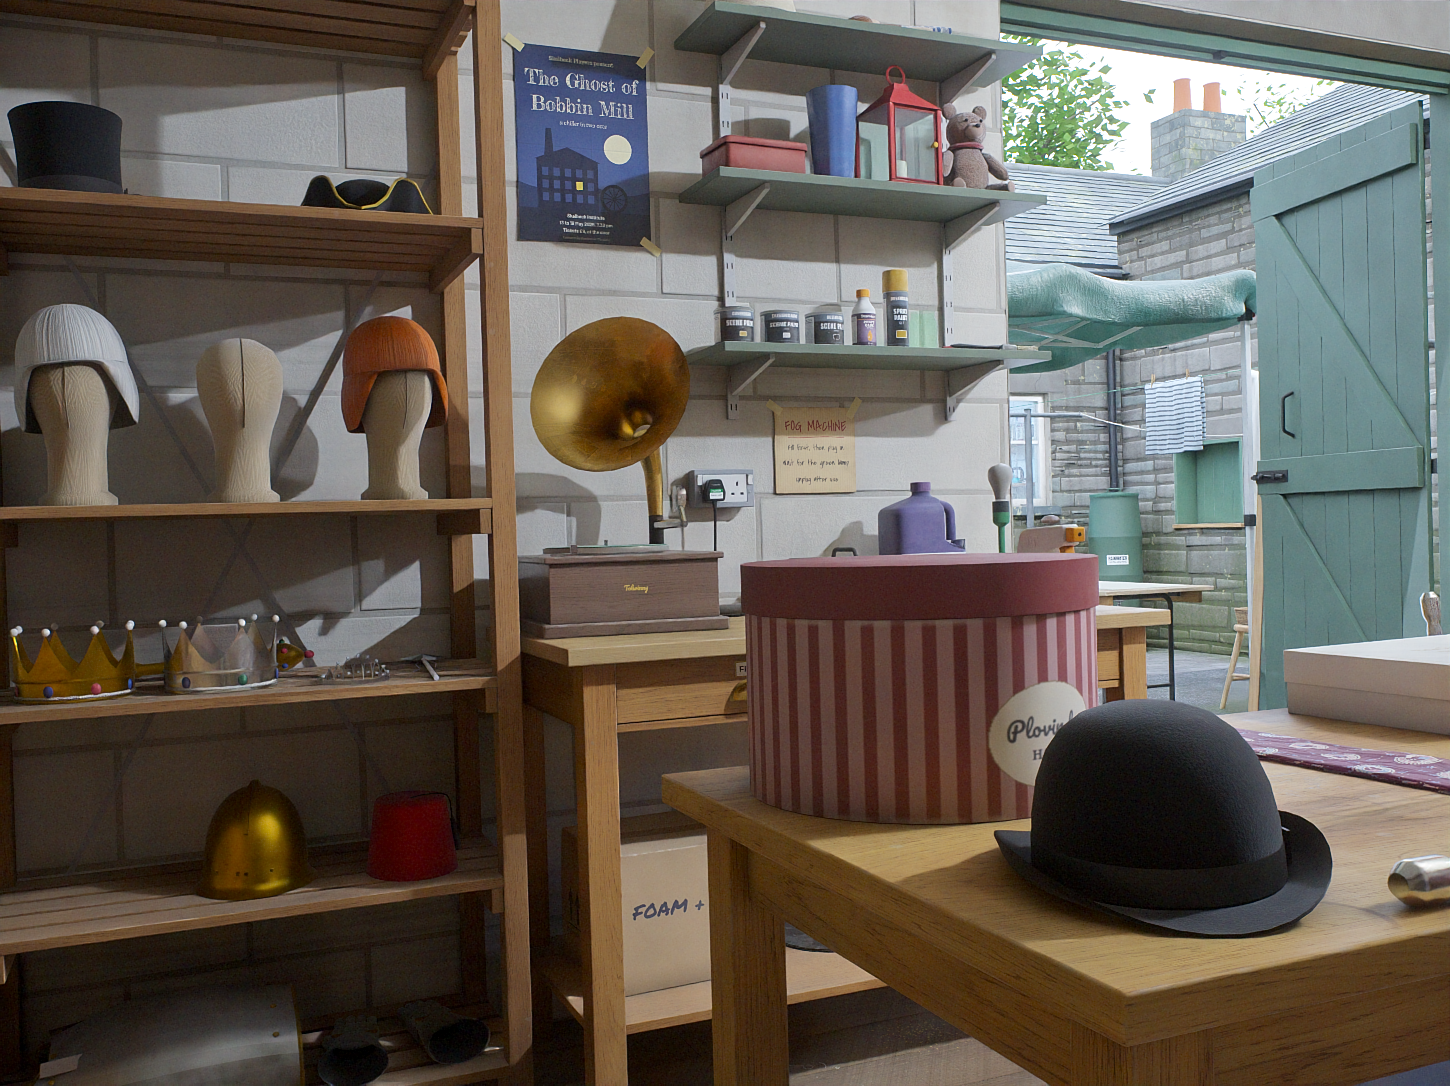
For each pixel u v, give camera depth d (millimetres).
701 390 2943
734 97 2975
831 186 2798
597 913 2235
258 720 2576
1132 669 2681
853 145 2900
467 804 2690
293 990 2379
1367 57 3881
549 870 2806
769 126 3009
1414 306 4186
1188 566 9978
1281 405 4773
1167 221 10064
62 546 2442
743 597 1238
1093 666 1186
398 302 2682
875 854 1006
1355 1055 839
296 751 2605
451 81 2677
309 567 2614
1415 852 966
